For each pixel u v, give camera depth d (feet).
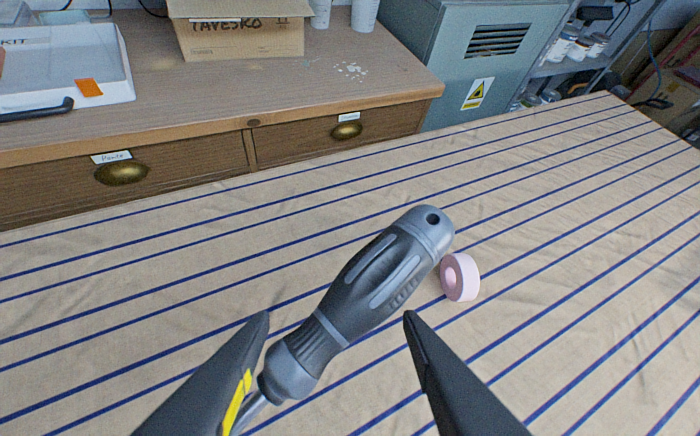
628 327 1.491
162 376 1.095
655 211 2.057
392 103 2.593
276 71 2.445
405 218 0.492
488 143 2.253
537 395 1.241
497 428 0.268
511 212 1.853
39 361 1.070
